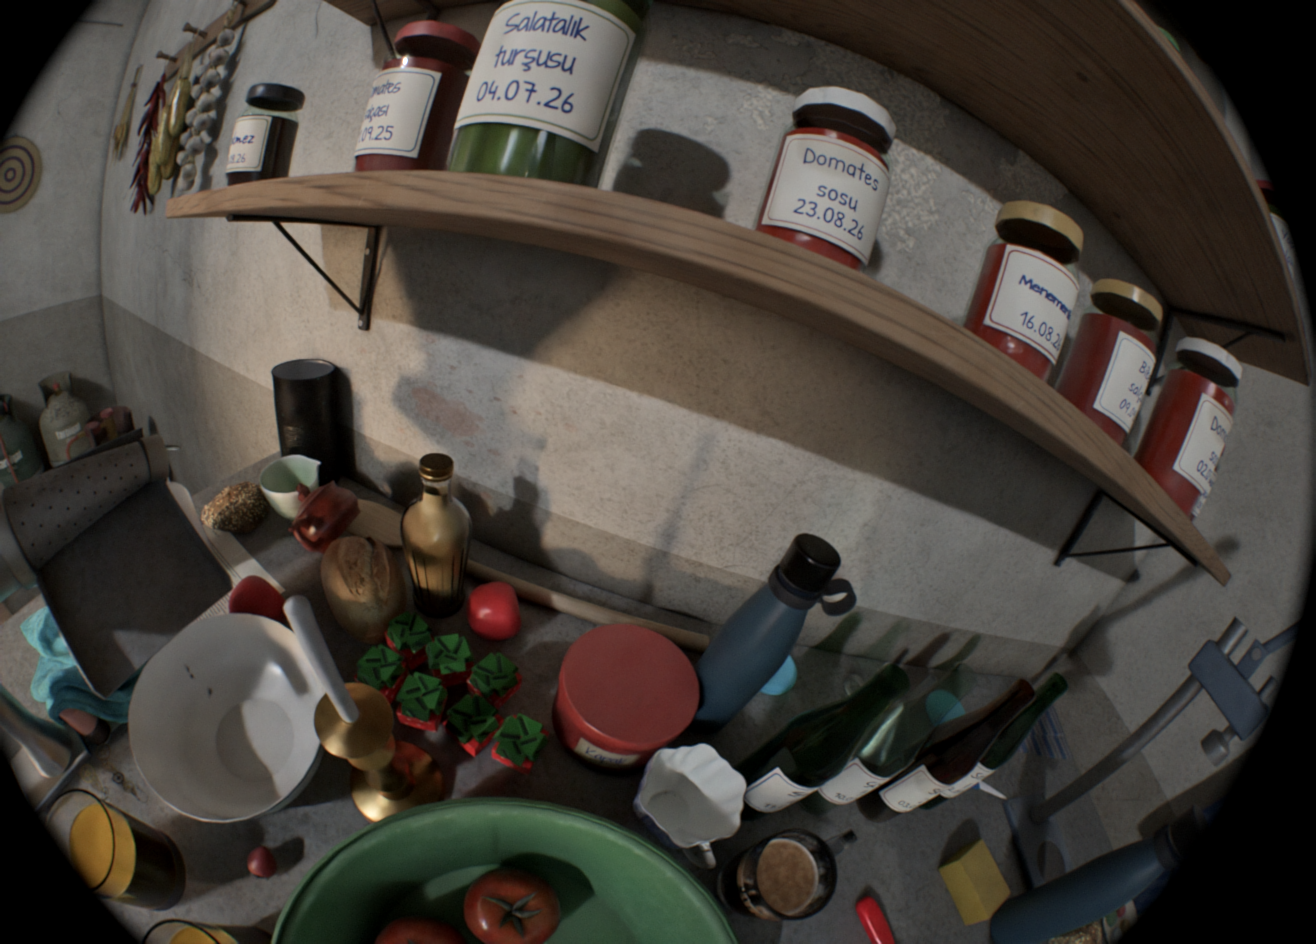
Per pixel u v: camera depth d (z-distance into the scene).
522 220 0.145
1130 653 0.272
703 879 0.202
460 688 0.330
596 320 0.396
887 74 0.228
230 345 0.531
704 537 0.469
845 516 0.423
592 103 0.160
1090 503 0.328
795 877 0.167
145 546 0.155
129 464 0.148
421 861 0.151
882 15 0.157
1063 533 0.356
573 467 0.467
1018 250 0.142
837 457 0.399
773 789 0.228
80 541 0.102
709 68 0.270
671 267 0.194
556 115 0.155
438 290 0.414
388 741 0.177
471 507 0.525
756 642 0.291
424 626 0.328
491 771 0.262
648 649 0.349
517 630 0.387
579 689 0.290
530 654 0.397
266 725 0.199
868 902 0.156
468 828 0.175
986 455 0.355
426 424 0.488
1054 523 0.356
